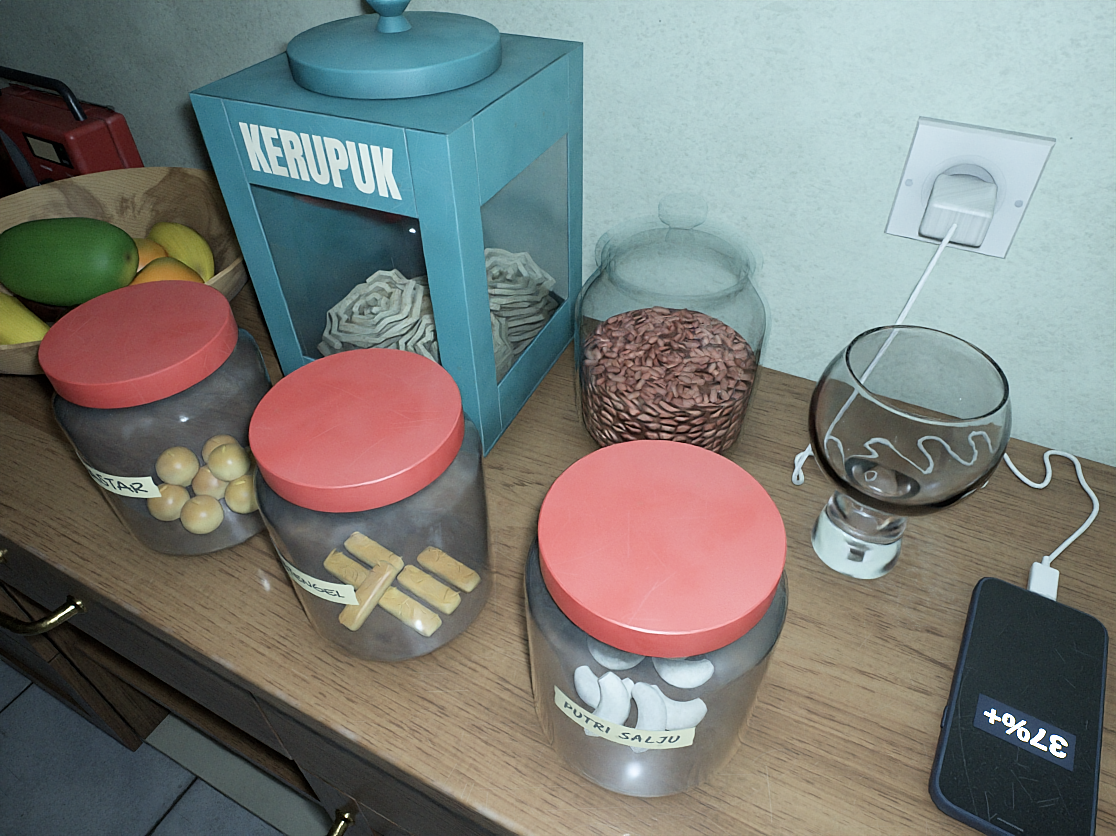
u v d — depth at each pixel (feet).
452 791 1.253
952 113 1.567
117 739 3.725
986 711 1.310
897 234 1.747
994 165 1.560
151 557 1.625
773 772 1.270
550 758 1.292
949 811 1.198
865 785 1.251
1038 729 1.284
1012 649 1.402
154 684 3.020
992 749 1.260
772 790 1.247
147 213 2.480
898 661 1.423
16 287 1.990
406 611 1.466
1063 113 1.474
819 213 1.839
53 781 3.843
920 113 1.596
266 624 1.497
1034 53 1.436
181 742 3.714
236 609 1.524
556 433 1.913
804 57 1.635
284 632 1.483
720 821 1.212
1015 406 1.909
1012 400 1.903
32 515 1.718
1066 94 1.452
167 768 3.897
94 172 2.548
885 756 1.287
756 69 1.698
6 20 2.850
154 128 2.836
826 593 1.541
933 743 1.303
